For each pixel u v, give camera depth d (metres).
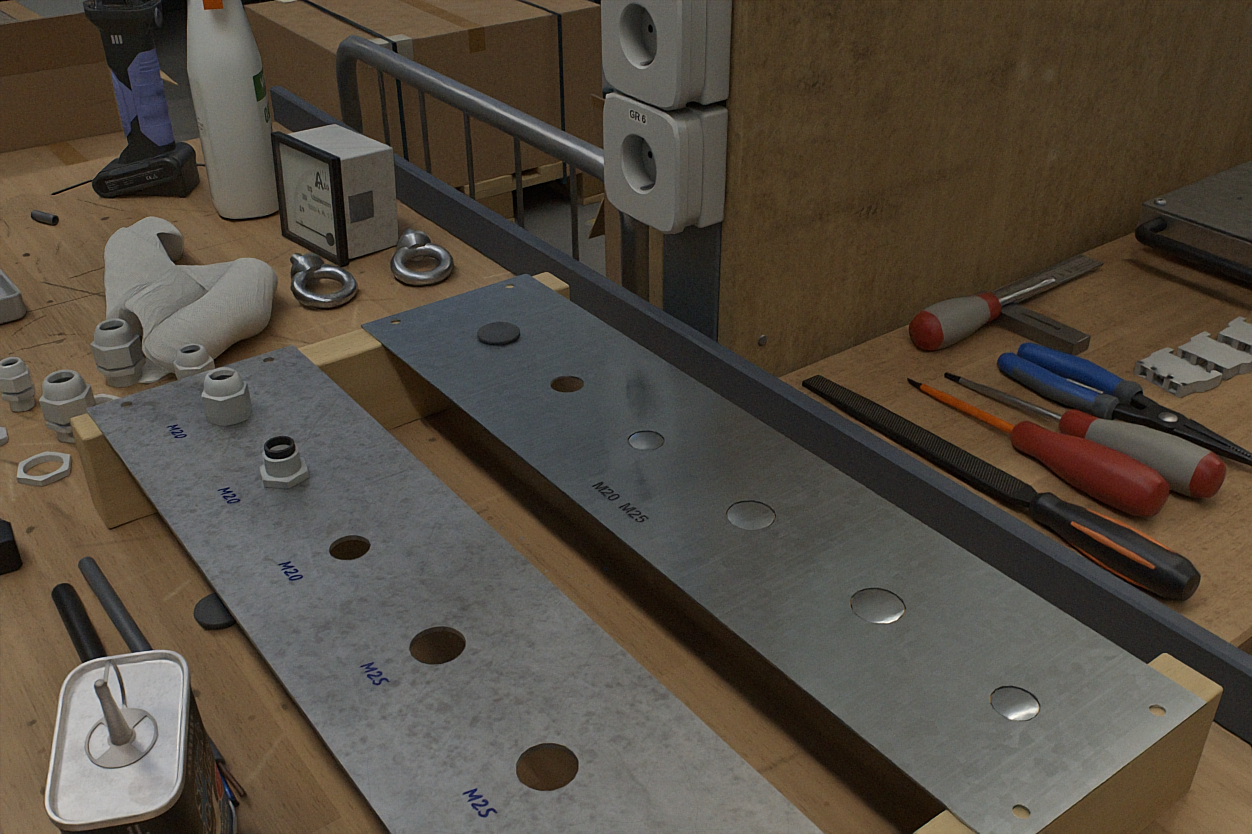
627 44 0.809
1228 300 1.006
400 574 0.608
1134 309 0.993
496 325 0.820
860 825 0.562
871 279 0.959
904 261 0.975
